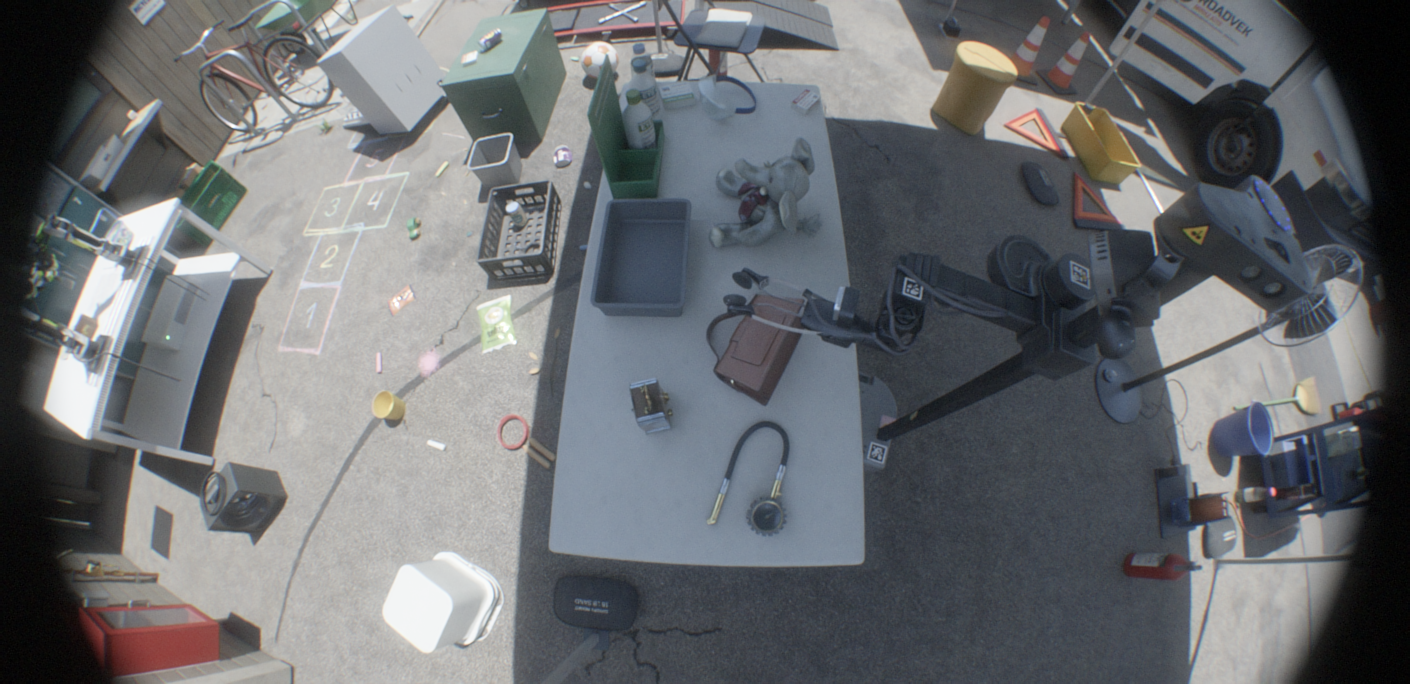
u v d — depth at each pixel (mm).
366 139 2261
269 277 1912
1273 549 1142
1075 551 1318
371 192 2074
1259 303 225
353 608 1311
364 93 1875
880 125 2099
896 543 1394
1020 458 1472
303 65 2833
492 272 1755
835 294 921
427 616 1074
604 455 814
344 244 1950
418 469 1526
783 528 758
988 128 2112
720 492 772
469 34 2629
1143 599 1200
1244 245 199
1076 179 1962
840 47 2370
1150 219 1894
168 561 1296
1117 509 1358
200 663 858
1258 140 1465
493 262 1672
